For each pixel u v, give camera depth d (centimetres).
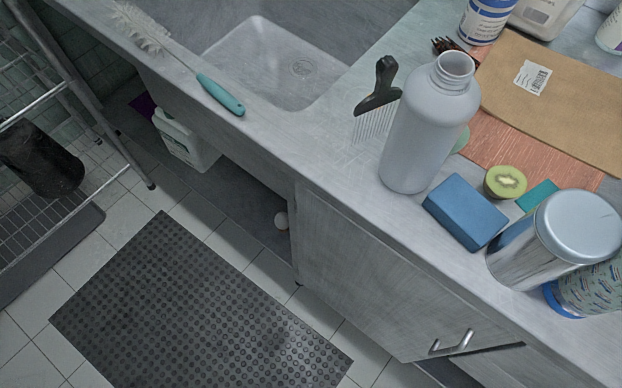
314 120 62.4
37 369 125.5
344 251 71.8
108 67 149.7
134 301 135.1
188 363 126.3
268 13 115.4
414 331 80.5
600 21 73.7
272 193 135.8
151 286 137.6
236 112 61.5
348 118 62.7
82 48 136.8
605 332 48.1
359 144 60.4
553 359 49.1
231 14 111.3
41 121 140.6
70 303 134.5
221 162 141.2
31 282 135.2
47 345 128.8
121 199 153.6
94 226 145.0
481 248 53.0
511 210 55.6
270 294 137.4
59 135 150.0
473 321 56.7
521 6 68.0
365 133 61.4
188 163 137.0
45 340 129.5
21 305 134.6
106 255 143.1
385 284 70.4
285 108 102.7
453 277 51.2
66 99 140.8
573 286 44.5
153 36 66.7
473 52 69.5
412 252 53.1
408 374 126.1
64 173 126.3
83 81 138.3
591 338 47.8
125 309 133.8
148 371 125.1
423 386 124.5
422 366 111.1
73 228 147.3
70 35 130.7
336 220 62.8
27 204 151.2
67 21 127.3
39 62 127.8
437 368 110.9
